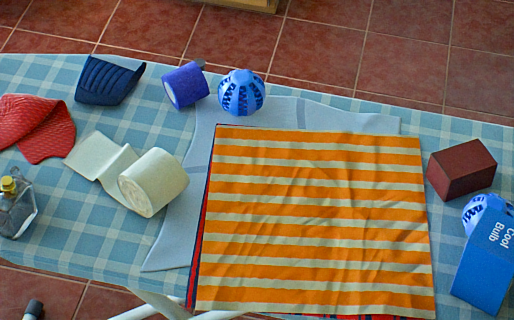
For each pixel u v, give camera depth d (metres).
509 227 1.052
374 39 2.726
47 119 1.269
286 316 1.094
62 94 1.311
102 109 1.295
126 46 2.637
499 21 2.823
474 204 1.143
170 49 2.640
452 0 2.882
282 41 2.695
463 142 1.293
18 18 2.694
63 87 1.321
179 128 1.279
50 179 1.200
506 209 1.133
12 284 2.056
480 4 2.877
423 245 1.160
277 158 1.247
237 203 1.188
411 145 1.280
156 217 1.167
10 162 1.216
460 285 1.091
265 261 1.126
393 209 1.194
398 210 1.194
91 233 1.143
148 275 1.105
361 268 1.128
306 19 2.772
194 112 1.302
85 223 1.154
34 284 2.059
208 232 1.152
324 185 1.218
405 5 2.850
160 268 1.112
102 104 1.283
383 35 2.742
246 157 1.245
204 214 1.173
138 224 1.158
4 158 1.221
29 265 1.127
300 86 2.565
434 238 1.171
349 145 1.270
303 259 1.132
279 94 1.339
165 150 1.154
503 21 2.824
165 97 1.320
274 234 1.157
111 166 1.194
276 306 1.084
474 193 1.228
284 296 1.093
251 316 2.037
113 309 2.026
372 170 1.242
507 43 2.751
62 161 1.220
